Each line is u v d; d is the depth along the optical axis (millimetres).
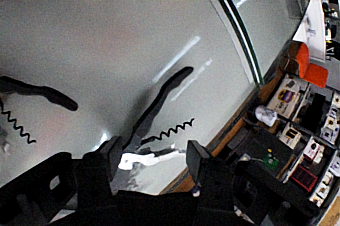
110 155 82
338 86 1445
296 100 1747
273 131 1866
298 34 1510
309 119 1527
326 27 1221
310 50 1914
